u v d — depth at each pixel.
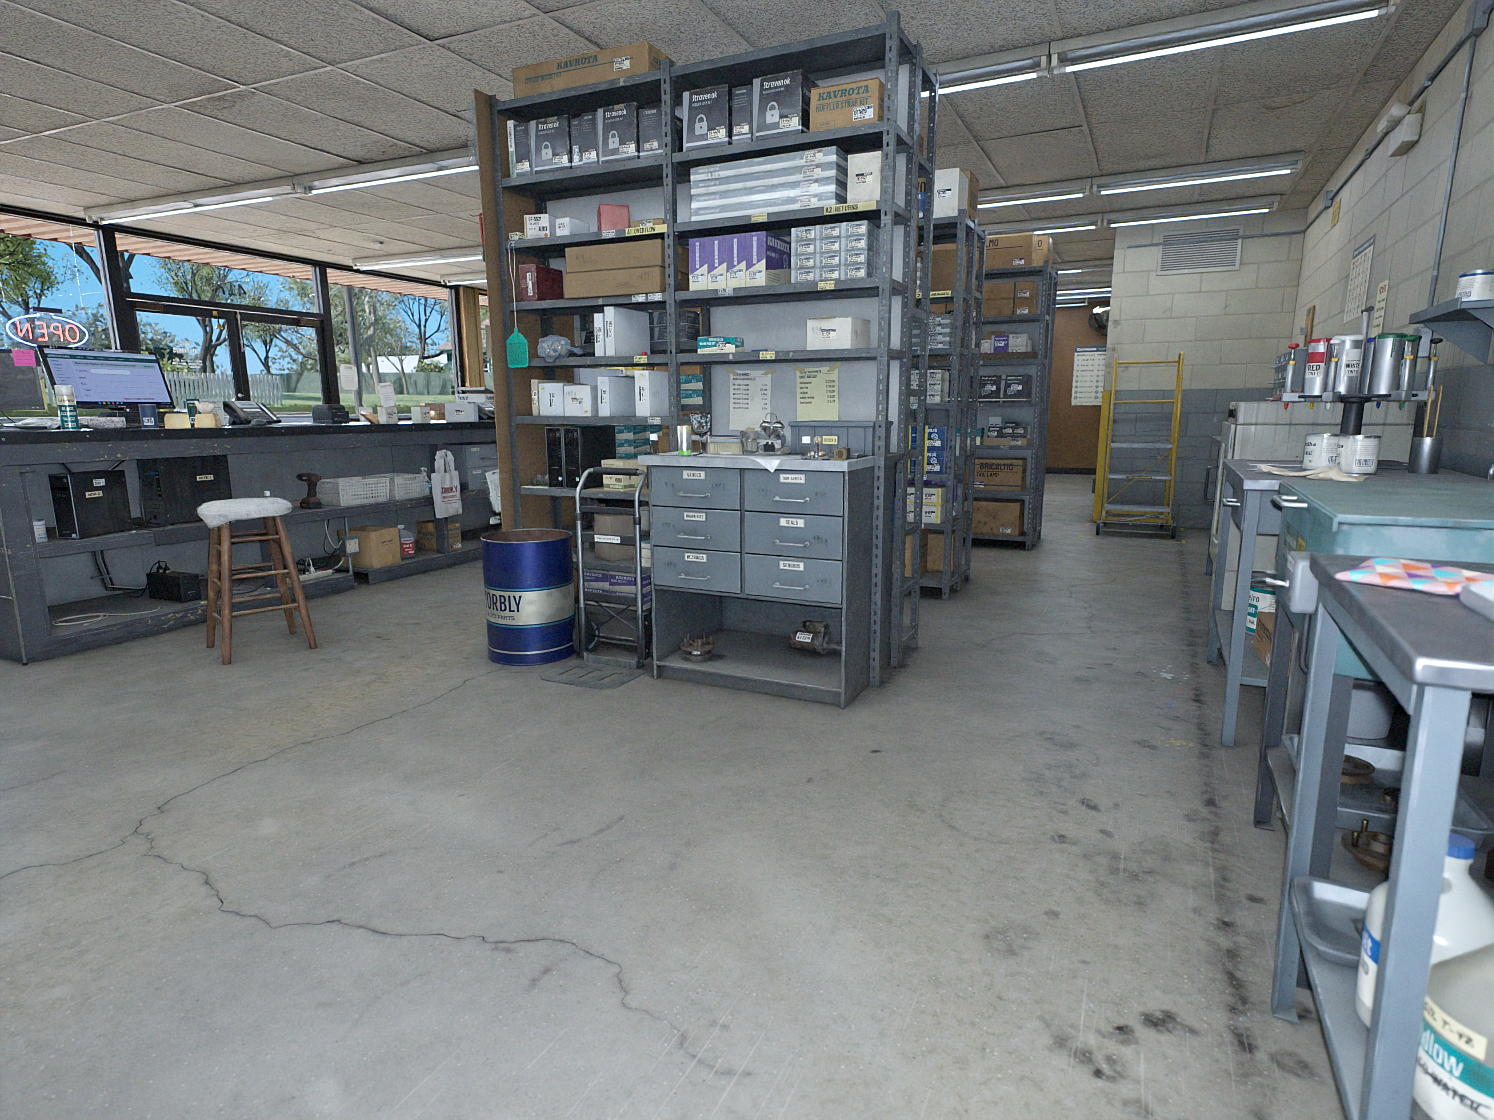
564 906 1.895
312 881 2.006
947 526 4.760
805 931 1.801
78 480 3.894
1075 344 13.016
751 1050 1.475
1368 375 3.097
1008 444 6.402
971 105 4.390
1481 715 2.399
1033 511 6.417
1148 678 3.447
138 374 4.583
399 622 4.376
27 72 4.021
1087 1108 1.359
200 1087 1.414
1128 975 1.668
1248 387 7.195
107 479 4.043
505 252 3.776
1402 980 0.923
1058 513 8.601
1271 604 3.149
